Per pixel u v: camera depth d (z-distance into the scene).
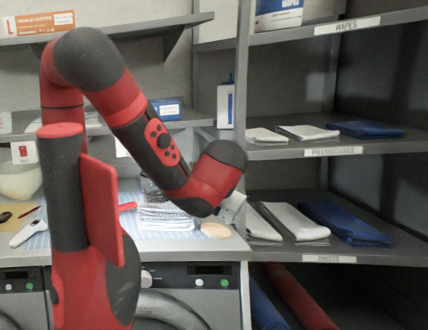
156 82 1.496
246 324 1.060
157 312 1.036
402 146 0.999
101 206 0.510
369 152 1.008
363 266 1.405
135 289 0.604
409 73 1.140
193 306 1.073
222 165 0.735
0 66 1.539
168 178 0.661
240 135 1.023
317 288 1.435
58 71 0.612
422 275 1.182
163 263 1.045
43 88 0.734
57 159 0.540
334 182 1.486
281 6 0.969
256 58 1.441
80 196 0.563
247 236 1.158
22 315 1.137
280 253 1.101
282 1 0.966
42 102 0.749
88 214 0.560
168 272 1.050
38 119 1.460
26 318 1.138
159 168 0.650
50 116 0.743
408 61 1.141
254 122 1.392
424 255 1.073
